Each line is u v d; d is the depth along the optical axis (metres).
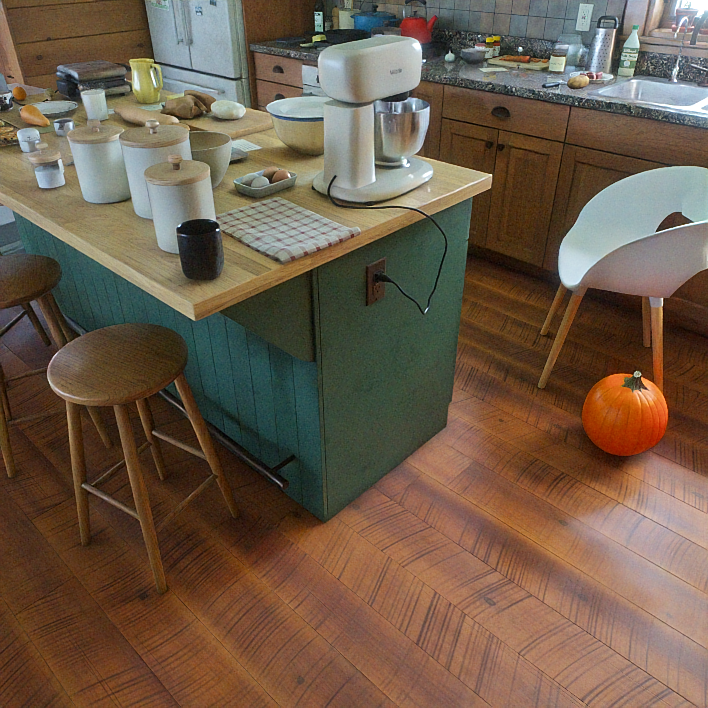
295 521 1.914
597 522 1.905
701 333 2.770
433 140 3.216
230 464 2.119
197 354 2.033
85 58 4.084
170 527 1.896
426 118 1.629
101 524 1.908
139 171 1.437
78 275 2.493
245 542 1.849
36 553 1.820
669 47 2.851
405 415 2.016
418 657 1.555
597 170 2.700
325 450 1.754
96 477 2.071
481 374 2.537
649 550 1.818
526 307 2.982
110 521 1.917
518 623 1.630
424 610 1.662
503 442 2.202
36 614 1.658
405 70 1.549
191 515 1.935
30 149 1.957
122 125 2.228
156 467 2.108
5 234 3.052
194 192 1.280
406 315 1.792
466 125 3.047
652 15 2.863
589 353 2.659
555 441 2.205
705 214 2.244
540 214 2.968
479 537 1.860
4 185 1.711
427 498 1.988
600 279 2.088
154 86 2.475
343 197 1.577
